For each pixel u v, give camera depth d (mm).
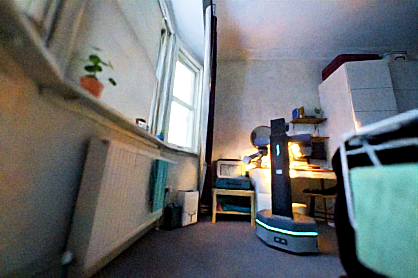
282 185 1315
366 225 456
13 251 492
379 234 421
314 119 2363
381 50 2633
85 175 700
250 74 2827
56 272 610
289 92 2695
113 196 769
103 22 854
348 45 2590
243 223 1861
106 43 883
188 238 1329
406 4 1964
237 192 1884
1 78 421
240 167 2376
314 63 2788
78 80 716
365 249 453
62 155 635
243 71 2852
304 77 2740
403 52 2156
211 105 1952
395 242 386
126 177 878
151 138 1299
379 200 428
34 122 534
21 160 503
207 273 864
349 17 2154
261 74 2812
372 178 451
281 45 2661
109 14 899
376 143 644
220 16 2237
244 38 2567
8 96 453
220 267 928
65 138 645
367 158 721
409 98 1929
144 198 1108
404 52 2155
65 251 633
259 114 2642
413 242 353
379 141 630
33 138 533
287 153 1347
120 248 1024
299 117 2431
